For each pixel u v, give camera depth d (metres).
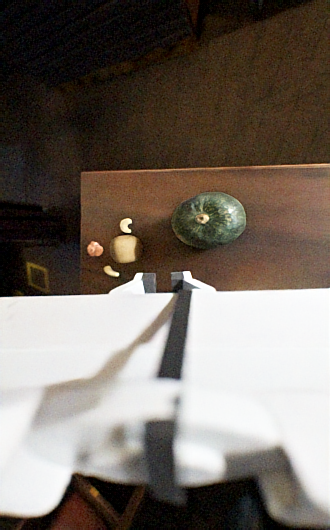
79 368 0.055
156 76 1.017
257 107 0.847
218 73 0.883
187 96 0.971
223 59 0.860
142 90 1.073
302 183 0.160
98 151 1.334
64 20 0.803
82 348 0.063
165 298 0.088
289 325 0.066
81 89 1.265
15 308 0.086
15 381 0.052
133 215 0.254
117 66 1.033
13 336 0.068
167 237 0.238
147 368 0.054
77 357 0.059
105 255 0.302
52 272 2.067
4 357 0.061
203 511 0.952
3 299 0.096
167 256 0.245
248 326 0.066
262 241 0.187
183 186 0.210
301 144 0.809
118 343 0.062
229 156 0.952
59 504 0.864
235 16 0.802
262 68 0.805
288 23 0.734
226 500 0.999
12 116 1.686
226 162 0.965
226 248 0.206
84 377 0.052
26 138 1.674
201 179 0.199
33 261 2.205
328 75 0.720
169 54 0.925
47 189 1.723
